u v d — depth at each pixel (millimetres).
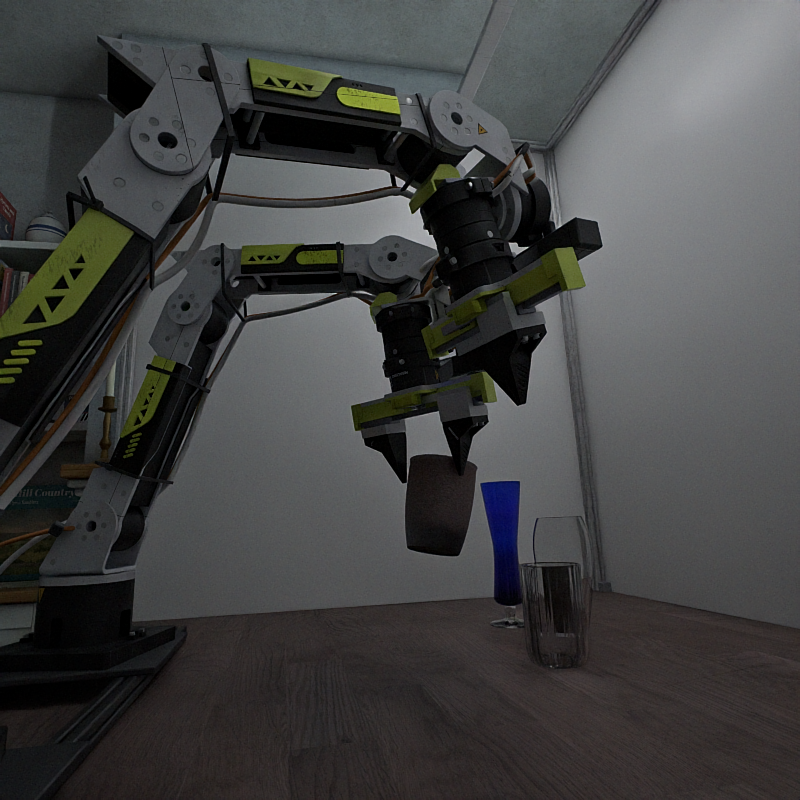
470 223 472
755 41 773
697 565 874
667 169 949
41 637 560
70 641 556
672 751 359
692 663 563
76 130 2257
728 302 817
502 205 499
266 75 398
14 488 330
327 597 1031
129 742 411
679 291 918
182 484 1029
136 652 573
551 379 1226
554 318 1264
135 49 362
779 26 736
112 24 1960
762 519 757
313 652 677
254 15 1947
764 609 752
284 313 704
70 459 1968
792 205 715
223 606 994
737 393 800
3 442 283
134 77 369
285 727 429
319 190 1225
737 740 372
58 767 307
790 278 717
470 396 580
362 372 1146
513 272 510
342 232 1212
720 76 835
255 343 1117
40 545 1836
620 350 1078
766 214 754
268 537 1036
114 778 352
